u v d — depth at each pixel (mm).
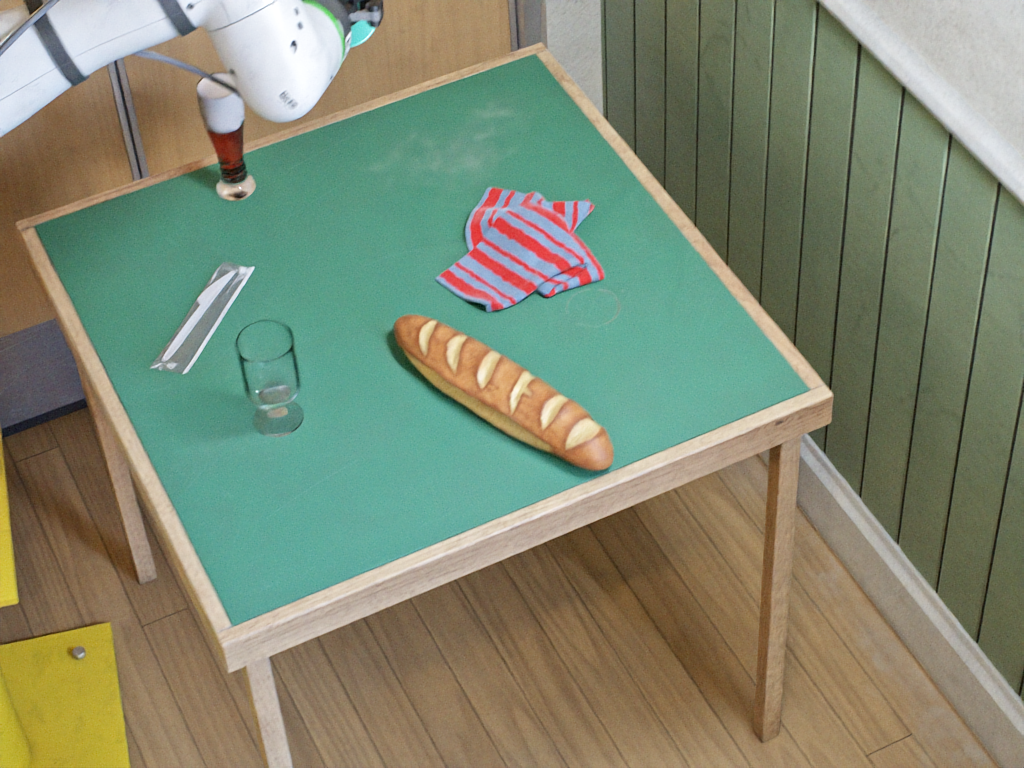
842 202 2790
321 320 2574
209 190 2748
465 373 2440
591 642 3094
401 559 2314
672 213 2678
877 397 2899
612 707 3014
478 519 2347
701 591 3149
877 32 2522
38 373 3350
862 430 2982
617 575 3177
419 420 2453
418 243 2660
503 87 2866
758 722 2944
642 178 2726
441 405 2468
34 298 3250
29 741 3004
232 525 2357
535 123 2811
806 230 2921
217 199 2735
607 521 3249
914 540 2952
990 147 2370
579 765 2950
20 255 3184
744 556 3190
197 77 3119
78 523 3295
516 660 3078
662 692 3028
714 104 3054
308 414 2468
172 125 3155
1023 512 2632
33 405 3389
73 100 3046
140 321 2587
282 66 2210
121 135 3125
